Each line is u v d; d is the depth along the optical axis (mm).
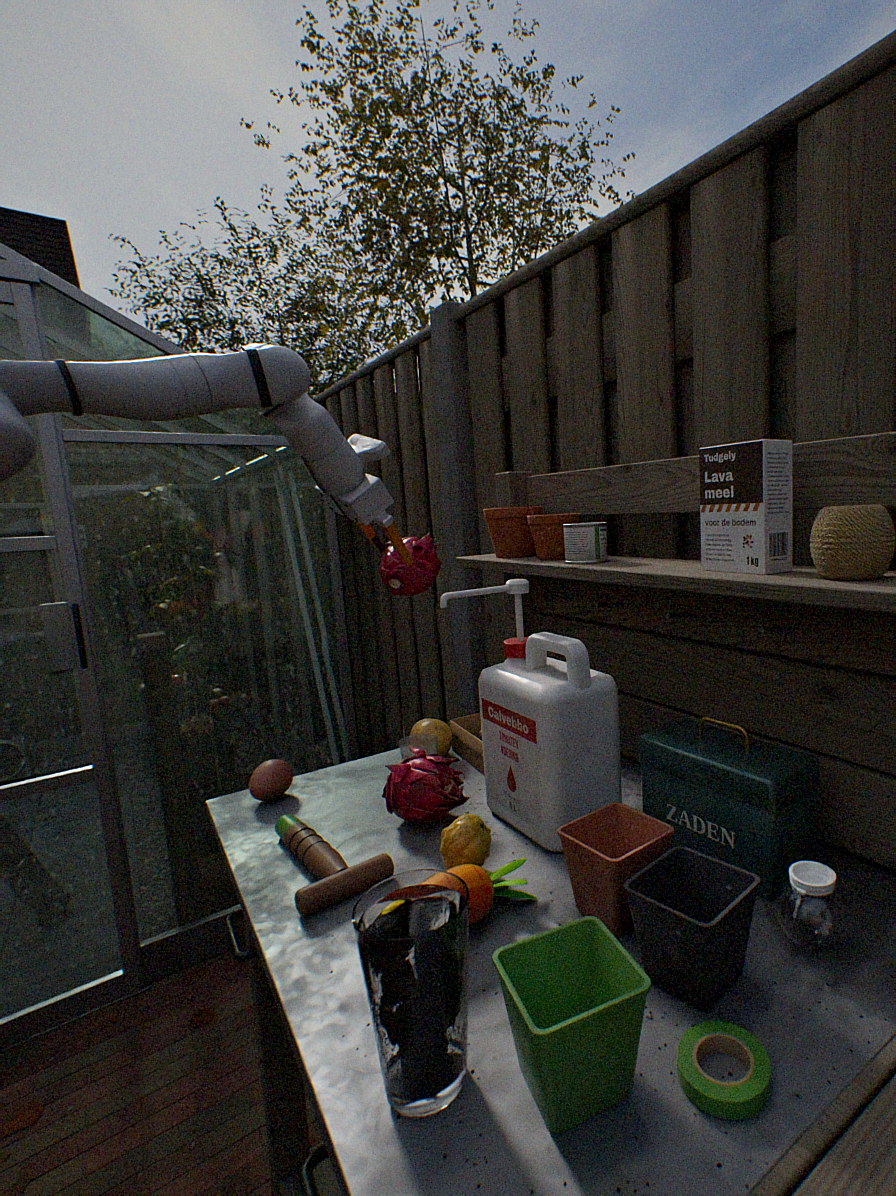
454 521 1628
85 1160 1389
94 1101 1522
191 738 3394
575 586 1159
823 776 789
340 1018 557
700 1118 453
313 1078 500
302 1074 521
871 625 715
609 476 1046
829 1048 505
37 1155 1407
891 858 729
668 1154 430
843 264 765
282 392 805
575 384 1207
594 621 1248
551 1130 445
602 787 828
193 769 2911
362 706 2546
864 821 751
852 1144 434
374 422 2089
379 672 2359
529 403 1338
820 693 778
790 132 814
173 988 1857
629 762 1084
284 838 840
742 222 871
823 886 592
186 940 1932
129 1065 1611
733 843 718
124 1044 1672
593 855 637
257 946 672
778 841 684
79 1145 1419
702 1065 494
